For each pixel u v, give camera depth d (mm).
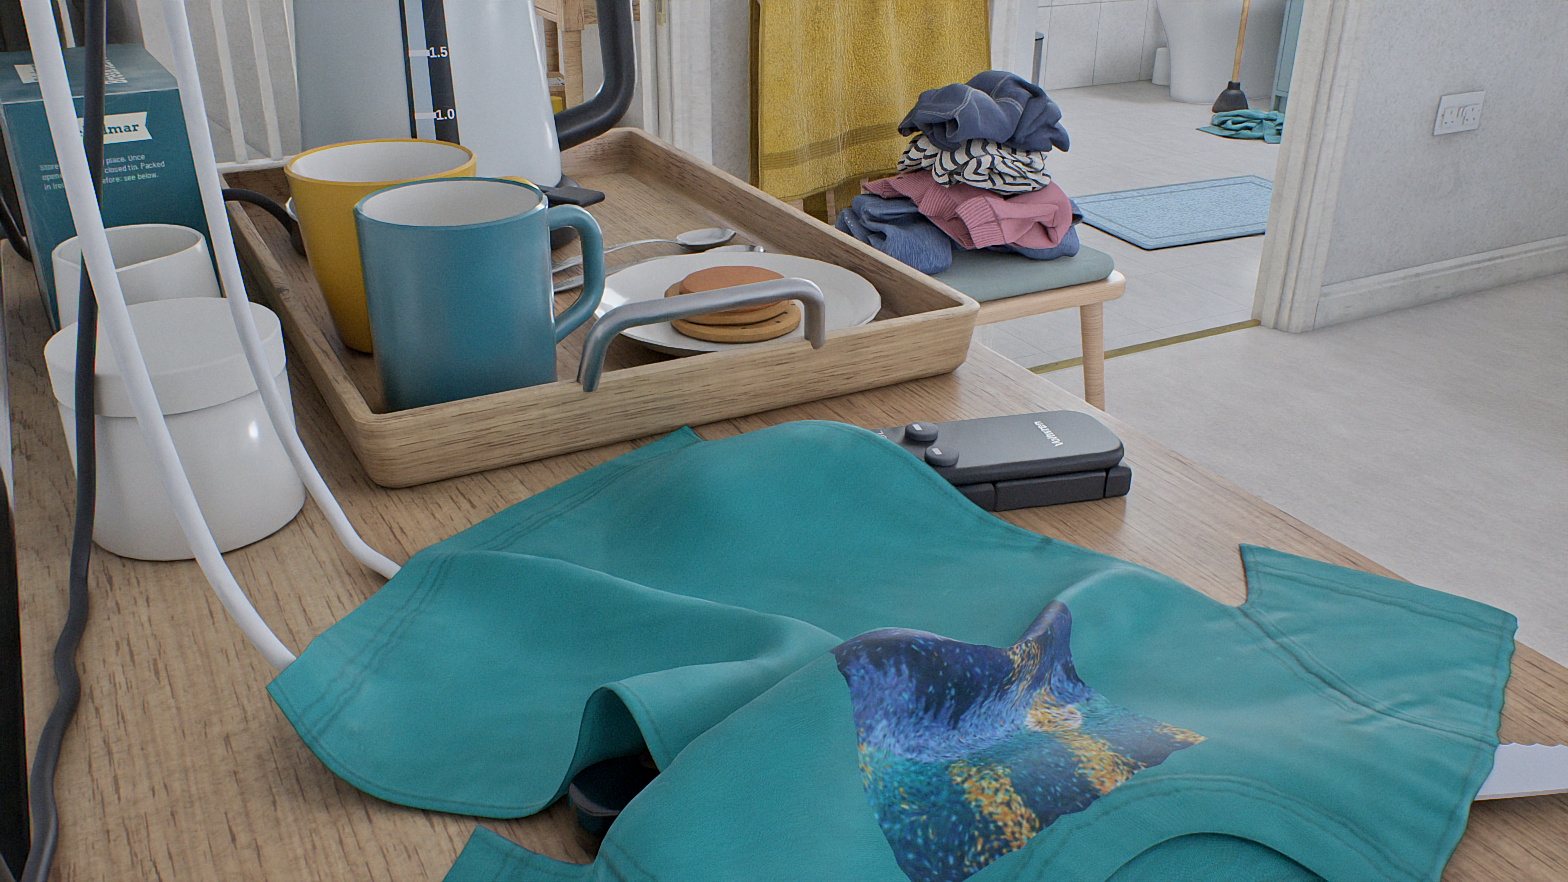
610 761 372
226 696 423
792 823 336
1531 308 3181
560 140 860
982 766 367
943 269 1953
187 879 352
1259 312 3080
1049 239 1955
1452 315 3133
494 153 779
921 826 352
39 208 614
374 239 542
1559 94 3164
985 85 1988
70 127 318
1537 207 3294
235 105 4150
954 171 1914
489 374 563
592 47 3504
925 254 1935
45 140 605
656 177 957
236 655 444
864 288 711
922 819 353
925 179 1989
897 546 505
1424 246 3143
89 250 328
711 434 600
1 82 631
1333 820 362
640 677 372
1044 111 1946
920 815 354
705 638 440
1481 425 2581
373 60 745
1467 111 3016
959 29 2216
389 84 748
